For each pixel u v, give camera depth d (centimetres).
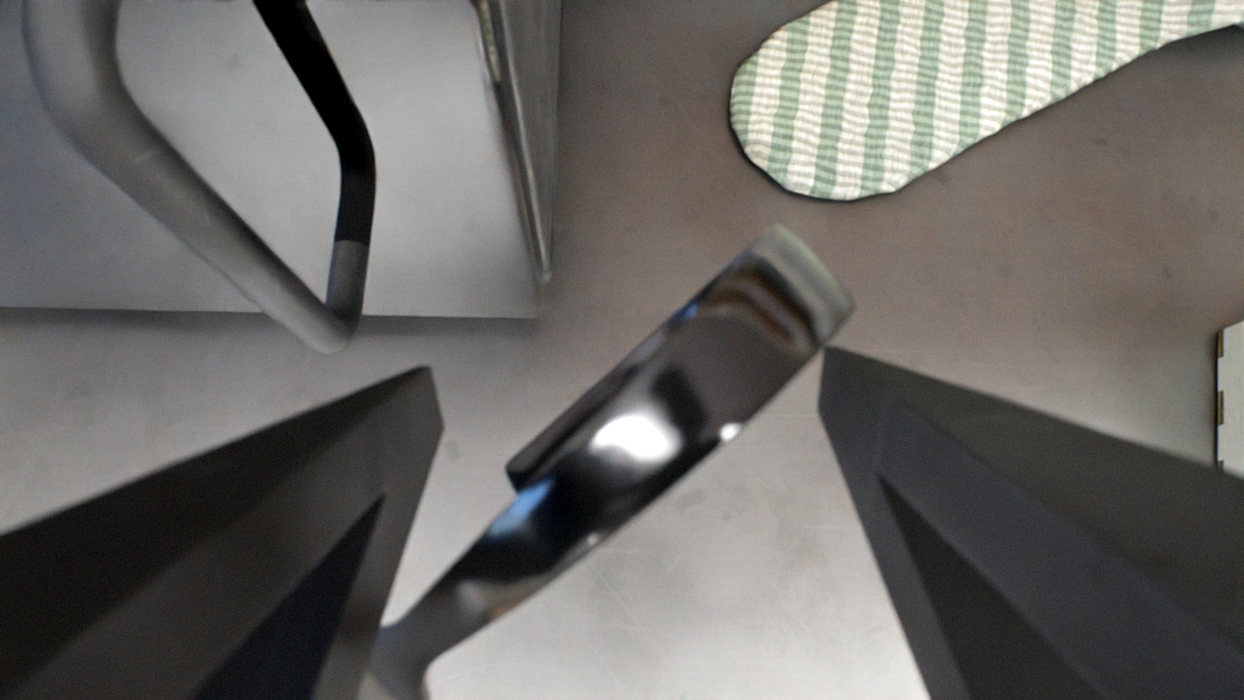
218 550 5.5
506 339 27.4
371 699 9.6
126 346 27.0
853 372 8.5
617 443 6.5
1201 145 30.7
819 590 25.2
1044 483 5.5
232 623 5.7
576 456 6.6
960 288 28.5
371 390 8.6
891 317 28.1
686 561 25.4
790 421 26.9
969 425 6.6
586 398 10.4
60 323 27.1
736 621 24.9
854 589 25.3
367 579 7.9
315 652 7.1
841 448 9.2
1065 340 28.1
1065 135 30.6
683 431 6.4
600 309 27.9
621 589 25.1
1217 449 27.0
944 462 6.6
